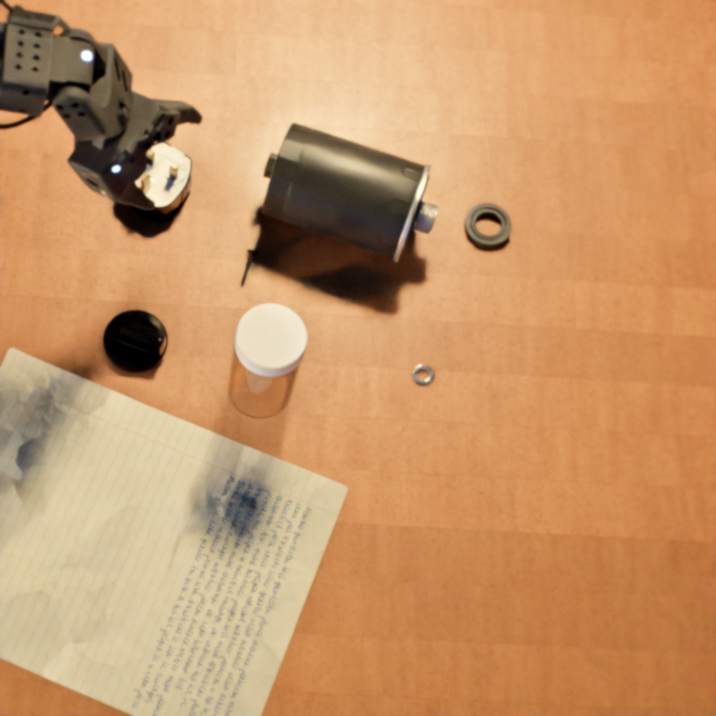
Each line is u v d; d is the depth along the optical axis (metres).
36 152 1.185
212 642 1.057
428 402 1.133
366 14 1.252
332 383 1.133
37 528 1.077
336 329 1.149
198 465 1.102
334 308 1.155
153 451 1.104
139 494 1.091
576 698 1.061
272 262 1.165
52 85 0.898
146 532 1.082
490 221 1.191
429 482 1.111
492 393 1.139
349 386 1.133
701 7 1.277
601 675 1.068
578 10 1.268
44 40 0.897
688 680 1.071
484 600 1.082
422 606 1.077
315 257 1.169
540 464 1.122
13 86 0.884
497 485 1.113
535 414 1.135
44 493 1.087
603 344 1.160
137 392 1.120
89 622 1.056
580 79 1.244
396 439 1.121
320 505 1.098
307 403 1.126
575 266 1.182
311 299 1.156
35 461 1.095
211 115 1.208
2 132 1.189
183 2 1.243
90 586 1.065
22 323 1.133
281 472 1.105
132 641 1.053
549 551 1.098
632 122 1.232
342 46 1.239
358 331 1.150
